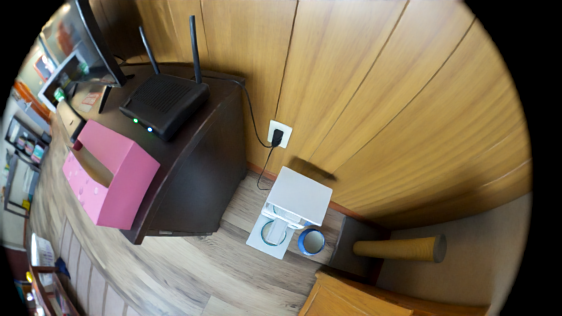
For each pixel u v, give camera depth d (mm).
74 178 124
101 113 257
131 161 157
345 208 758
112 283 559
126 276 602
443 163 214
